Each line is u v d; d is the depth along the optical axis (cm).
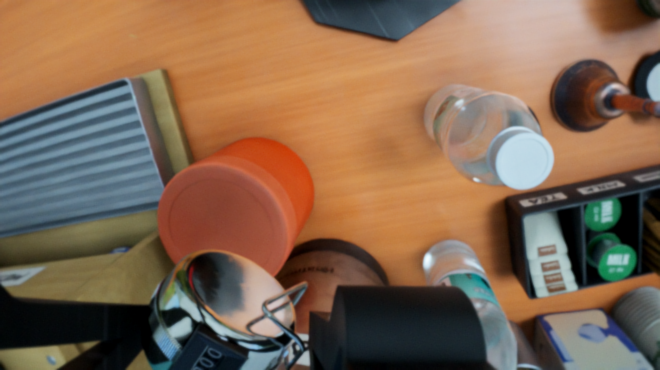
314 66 38.5
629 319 39.2
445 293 5.5
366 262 41.2
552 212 38.8
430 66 37.1
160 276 34.2
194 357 9.1
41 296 26.2
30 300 7.4
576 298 42.7
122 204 41.3
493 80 36.8
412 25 35.3
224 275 11.0
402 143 39.7
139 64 40.5
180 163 41.8
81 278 28.2
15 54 41.9
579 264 36.9
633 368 32.8
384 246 43.5
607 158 37.6
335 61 38.1
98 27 39.8
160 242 35.1
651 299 38.8
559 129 37.4
